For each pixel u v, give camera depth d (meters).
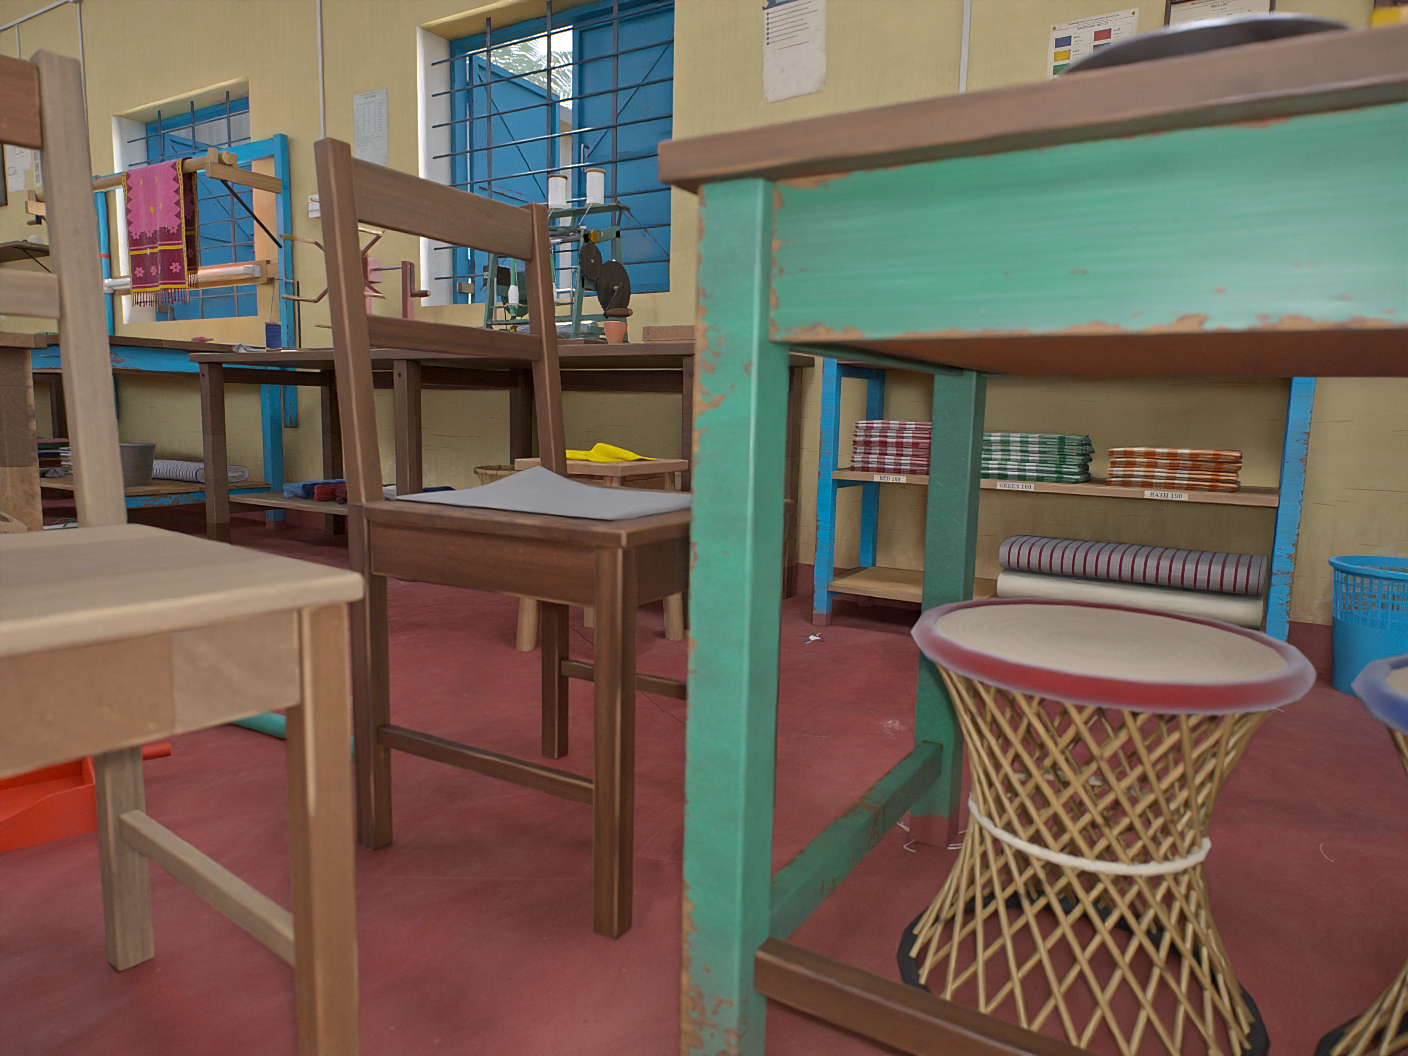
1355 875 1.167
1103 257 0.539
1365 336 0.519
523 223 1.382
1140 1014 0.779
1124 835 0.970
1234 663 0.793
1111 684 0.712
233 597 0.575
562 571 0.976
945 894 0.942
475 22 3.484
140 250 4.116
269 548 3.557
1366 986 0.936
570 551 0.968
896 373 2.660
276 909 0.732
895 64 2.572
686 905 0.730
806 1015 0.871
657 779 1.419
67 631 0.504
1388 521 2.085
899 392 2.661
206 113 4.573
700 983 0.730
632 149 3.333
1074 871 0.802
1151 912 0.794
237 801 1.307
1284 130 0.486
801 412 2.832
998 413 2.519
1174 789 0.907
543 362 1.417
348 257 1.098
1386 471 2.078
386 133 3.671
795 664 2.087
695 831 0.718
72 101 0.842
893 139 0.563
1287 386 2.161
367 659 1.137
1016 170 0.559
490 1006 0.873
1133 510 2.364
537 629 2.167
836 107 2.676
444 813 1.284
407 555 1.092
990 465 2.236
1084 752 1.576
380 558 1.116
